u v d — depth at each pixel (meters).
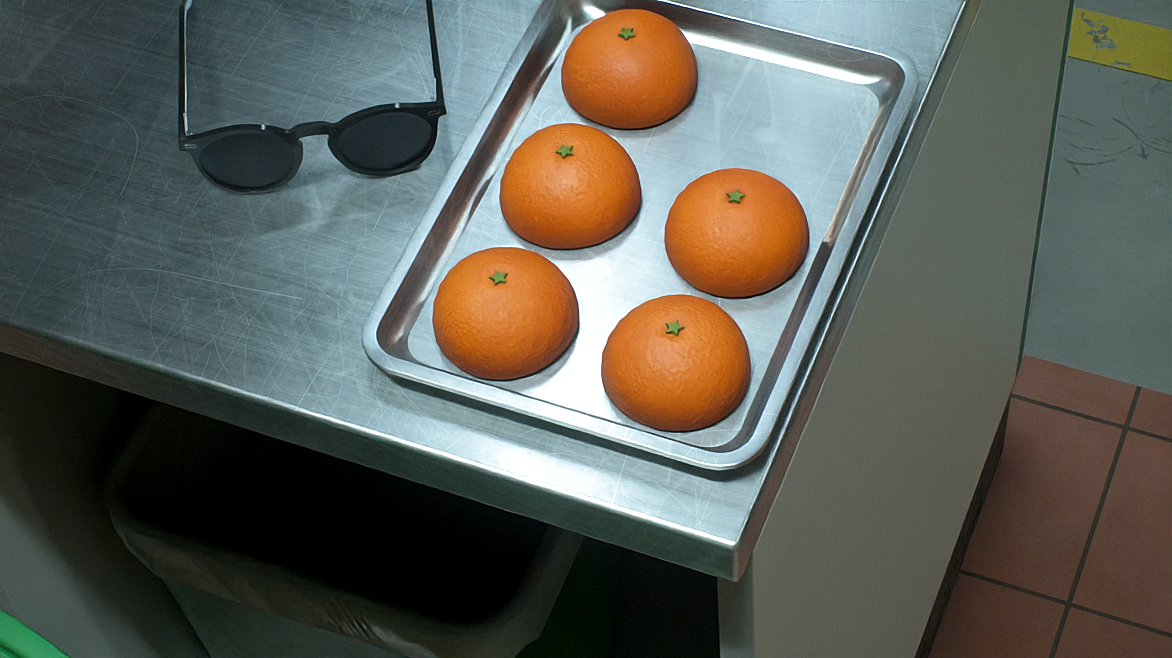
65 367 1.236
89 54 1.329
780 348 1.175
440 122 1.282
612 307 1.199
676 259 1.201
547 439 1.157
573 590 1.697
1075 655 2.087
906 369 1.472
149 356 1.203
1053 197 2.387
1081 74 2.480
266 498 1.849
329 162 1.270
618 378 1.150
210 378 1.192
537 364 1.173
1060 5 1.698
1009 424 2.232
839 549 1.415
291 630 1.650
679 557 1.141
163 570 1.621
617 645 1.988
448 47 1.314
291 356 1.197
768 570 1.205
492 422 1.165
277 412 1.184
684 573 2.024
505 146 1.265
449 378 1.160
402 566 2.038
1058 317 2.301
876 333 1.322
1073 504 2.177
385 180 1.260
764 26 1.283
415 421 1.168
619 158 1.222
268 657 1.718
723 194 1.190
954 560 2.075
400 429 1.166
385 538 2.015
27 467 1.566
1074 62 2.491
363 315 1.209
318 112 1.292
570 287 1.190
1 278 1.239
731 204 1.186
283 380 1.188
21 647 1.143
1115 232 2.356
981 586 2.133
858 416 1.343
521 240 1.228
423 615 1.537
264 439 1.820
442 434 1.163
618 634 1.994
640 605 2.009
